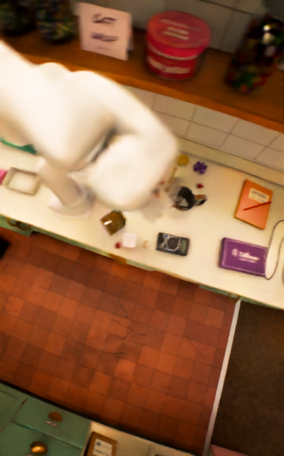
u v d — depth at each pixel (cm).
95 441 106.7
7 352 133.7
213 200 75.1
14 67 18.1
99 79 18.7
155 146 19.9
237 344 141.8
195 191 75.9
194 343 141.1
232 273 67.7
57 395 127.8
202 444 122.7
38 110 18.5
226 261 64.6
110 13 33.6
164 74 37.6
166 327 143.6
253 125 58.0
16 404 106.5
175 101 59.5
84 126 19.5
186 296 150.4
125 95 19.1
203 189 76.3
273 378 135.7
